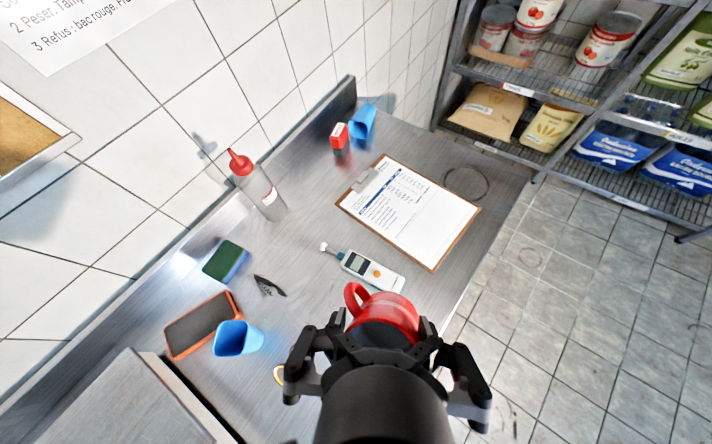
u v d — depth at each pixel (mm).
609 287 1411
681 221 1382
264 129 686
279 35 592
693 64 1121
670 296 1374
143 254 594
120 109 436
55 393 565
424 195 719
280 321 611
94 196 467
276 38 590
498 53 1355
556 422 1195
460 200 703
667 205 1576
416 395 136
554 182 1698
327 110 799
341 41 755
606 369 1263
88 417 486
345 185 760
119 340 620
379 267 621
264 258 682
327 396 152
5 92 335
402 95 1258
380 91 1071
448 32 1324
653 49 986
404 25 976
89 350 574
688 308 1347
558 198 1649
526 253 1518
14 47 331
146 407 483
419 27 1070
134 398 491
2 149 358
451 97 1957
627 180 1663
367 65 911
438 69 1465
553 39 1462
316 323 602
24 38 333
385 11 849
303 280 648
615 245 1500
